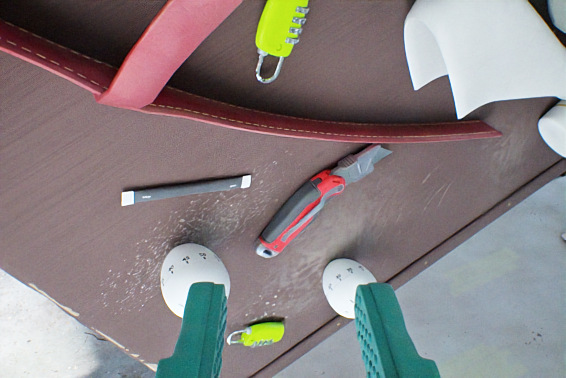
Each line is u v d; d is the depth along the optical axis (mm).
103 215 387
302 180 470
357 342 1203
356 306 160
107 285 433
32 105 314
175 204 416
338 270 536
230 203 444
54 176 349
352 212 535
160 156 381
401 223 592
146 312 476
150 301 469
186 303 148
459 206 632
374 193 533
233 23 345
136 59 231
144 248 428
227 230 462
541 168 673
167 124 368
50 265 392
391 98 461
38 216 363
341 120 448
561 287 1337
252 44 362
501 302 1297
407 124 488
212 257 415
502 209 678
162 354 526
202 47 345
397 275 655
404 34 416
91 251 403
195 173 406
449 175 580
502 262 1407
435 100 491
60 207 366
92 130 343
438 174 568
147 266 441
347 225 545
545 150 650
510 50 385
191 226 438
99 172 365
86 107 331
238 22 346
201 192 413
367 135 437
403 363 125
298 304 592
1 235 357
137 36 320
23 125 318
